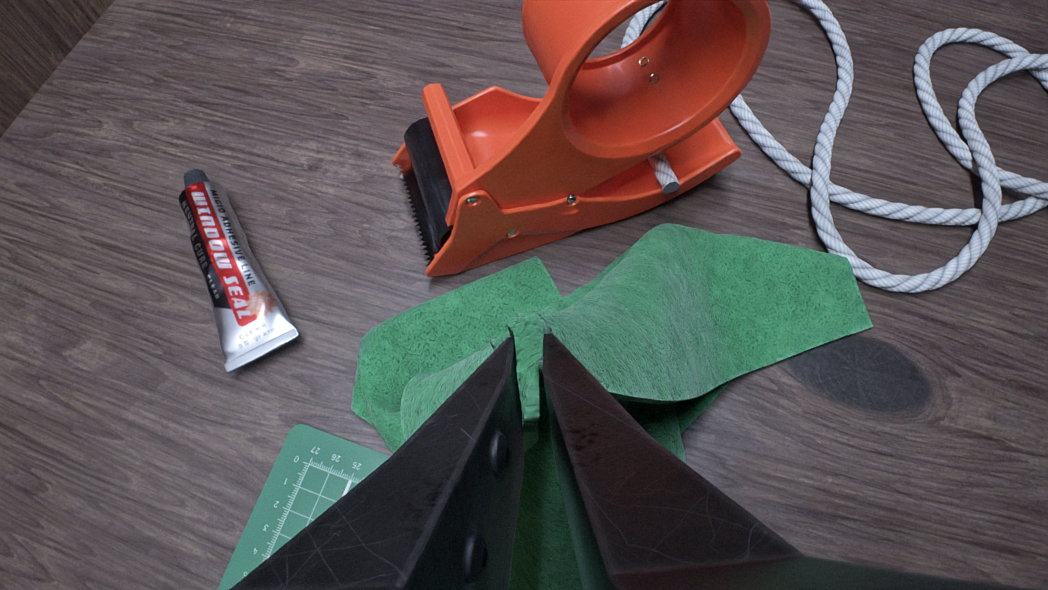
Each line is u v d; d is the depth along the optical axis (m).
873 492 0.227
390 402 0.227
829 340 0.253
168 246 0.281
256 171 0.300
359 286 0.270
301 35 0.344
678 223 0.282
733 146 0.266
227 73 0.332
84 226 0.287
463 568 0.061
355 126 0.311
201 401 0.247
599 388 0.077
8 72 0.310
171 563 0.218
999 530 0.218
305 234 0.282
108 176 0.301
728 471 0.232
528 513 0.135
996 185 0.269
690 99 0.233
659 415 0.208
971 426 0.237
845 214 0.284
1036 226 0.280
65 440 0.239
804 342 0.252
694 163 0.275
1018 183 0.276
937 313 0.260
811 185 0.285
